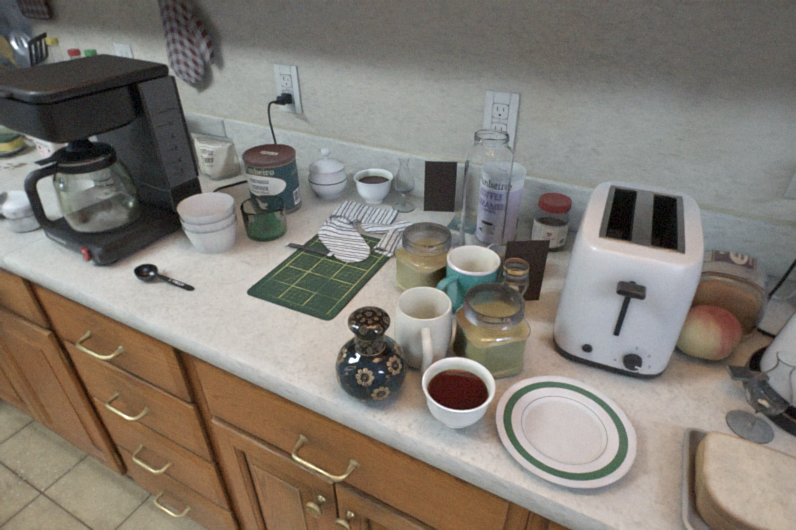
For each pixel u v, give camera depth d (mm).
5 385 1568
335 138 1248
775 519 495
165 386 955
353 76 1141
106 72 874
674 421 645
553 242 970
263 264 959
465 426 616
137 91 902
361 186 1131
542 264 818
